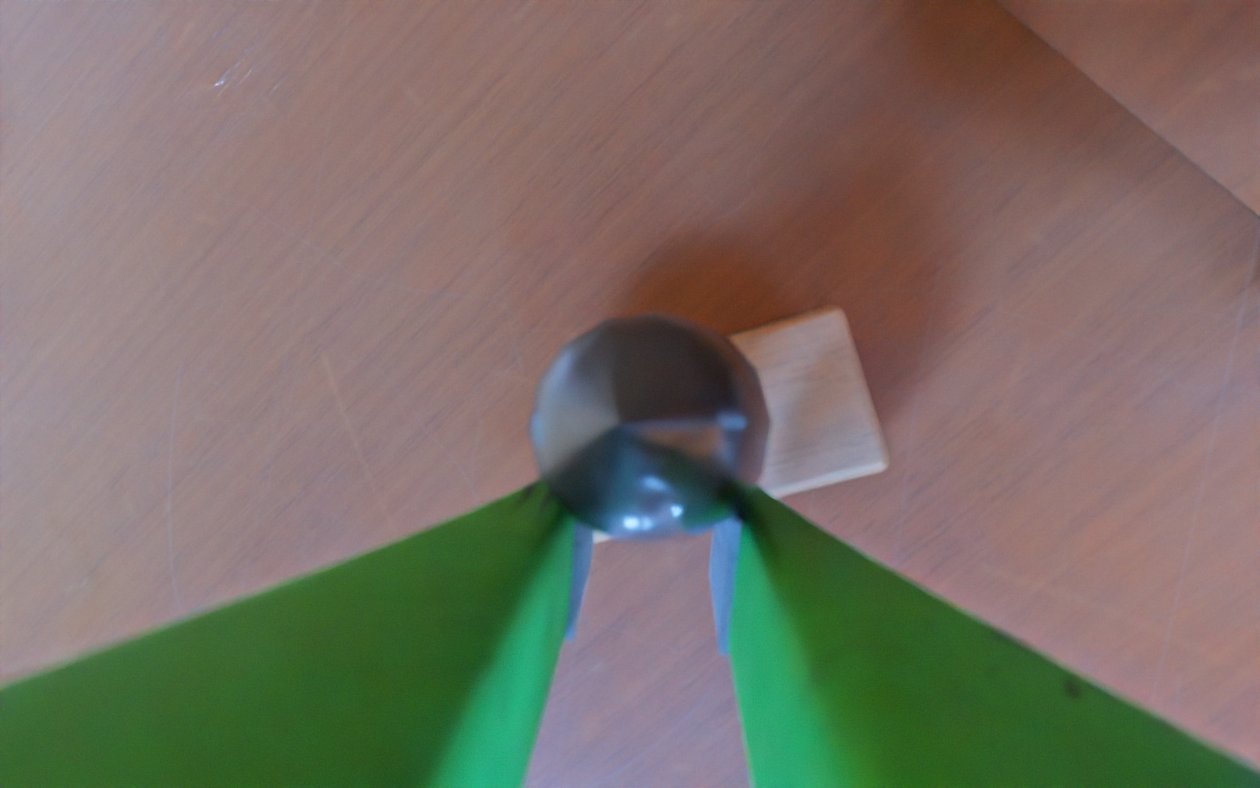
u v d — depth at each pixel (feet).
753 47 0.456
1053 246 0.404
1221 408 0.378
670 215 0.463
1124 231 0.395
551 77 0.492
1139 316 0.391
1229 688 0.369
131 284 0.576
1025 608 0.396
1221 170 0.374
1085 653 0.387
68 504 0.578
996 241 0.412
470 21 0.511
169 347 0.562
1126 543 0.385
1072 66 0.408
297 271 0.535
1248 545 0.371
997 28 0.419
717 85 0.461
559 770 0.458
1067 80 0.408
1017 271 0.408
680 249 0.460
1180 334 0.385
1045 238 0.405
